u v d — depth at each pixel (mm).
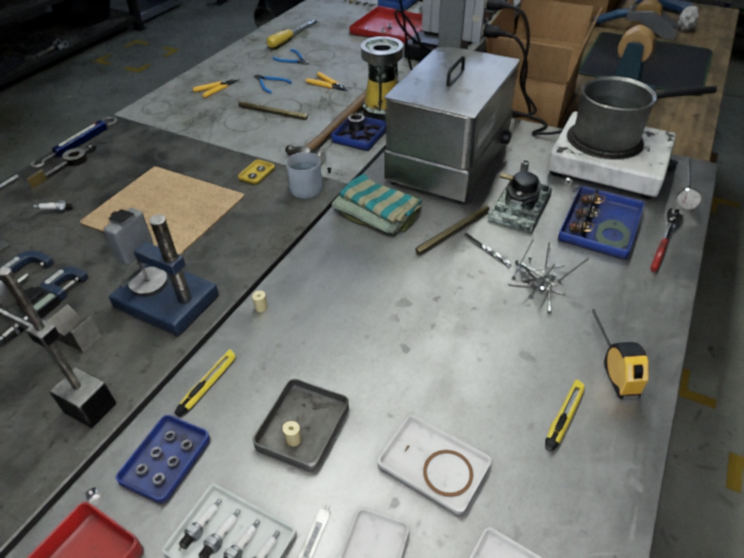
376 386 885
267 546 700
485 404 859
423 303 1008
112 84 3645
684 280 1039
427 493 748
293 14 2000
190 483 777
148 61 3883
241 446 816
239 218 1188
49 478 785
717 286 2290
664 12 2053
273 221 1179
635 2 2267
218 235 1150
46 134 3215
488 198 1224
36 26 4094
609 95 1268
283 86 1610
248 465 795
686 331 954
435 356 925
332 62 1717
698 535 1601
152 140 1414
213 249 1120
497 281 1045
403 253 1103
